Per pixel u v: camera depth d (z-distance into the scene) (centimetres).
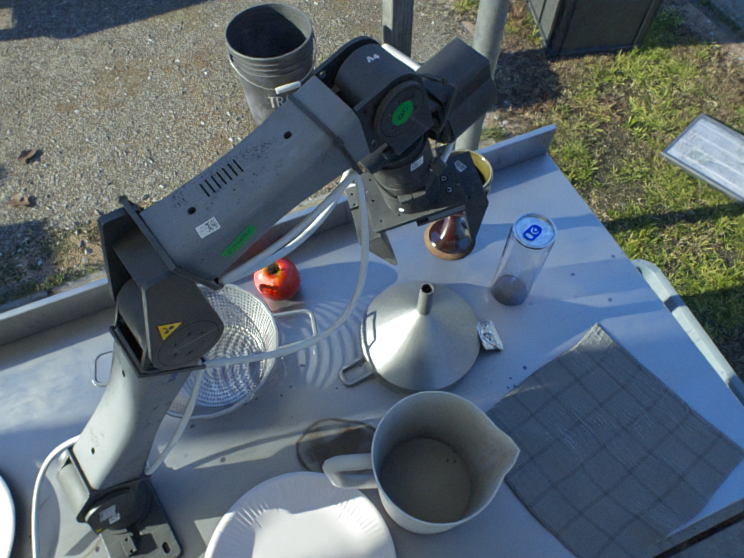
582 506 68.1
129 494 58.8
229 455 72.3
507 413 73.9
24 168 211.5
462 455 69.8
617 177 202.1
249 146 41.3
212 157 211.8
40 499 70.2
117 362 49.1
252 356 49.9
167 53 241.9
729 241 186.8
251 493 68.3
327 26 248.1
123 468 54.8
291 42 210.4
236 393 76.4
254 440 73.2
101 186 206.2
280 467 71.4
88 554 67.0
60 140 218.2
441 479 69.8
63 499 70.2
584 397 74.8
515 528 67.2
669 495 68.4
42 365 79.2
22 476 71.7
